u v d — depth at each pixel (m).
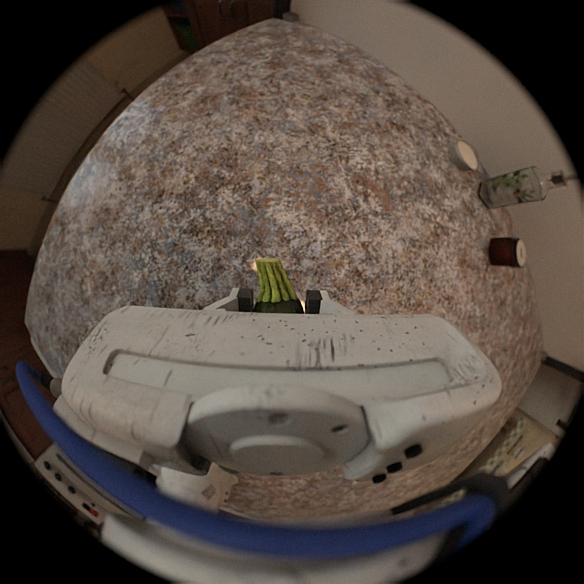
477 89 0.152
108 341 0.075
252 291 0.150
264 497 0.369
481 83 0.131
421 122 0.283
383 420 0.051
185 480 0.245
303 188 0.292
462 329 0.340
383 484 0.391
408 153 0.292
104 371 0.061
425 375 0.072
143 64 0.602
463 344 0.078
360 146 0.287
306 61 0.255
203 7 0.262
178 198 0.282
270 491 0.366
